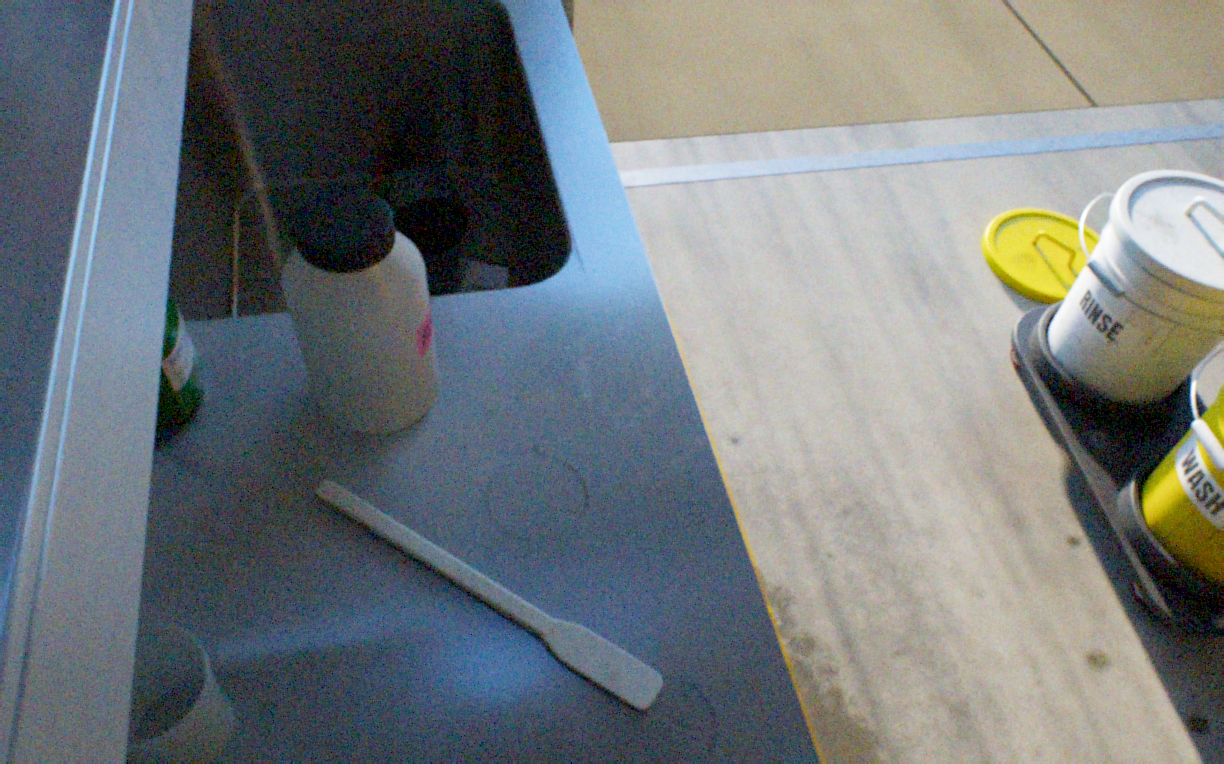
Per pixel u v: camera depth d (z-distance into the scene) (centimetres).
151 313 13.2
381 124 119.3
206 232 102.9
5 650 7.8
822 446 184.8
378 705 57.2
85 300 10.8
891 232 226.3
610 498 67.8
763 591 164.2
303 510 65.0
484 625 61.0
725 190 230.7
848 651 158.6
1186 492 153.6
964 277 218.7
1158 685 159.7
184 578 61.2
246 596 60.8
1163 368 171.4
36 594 8.6
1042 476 184.9
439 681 58.5
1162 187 168.9
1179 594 159.7
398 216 108.1
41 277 10.3
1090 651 162.5
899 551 171.6
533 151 98.0
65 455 9.6
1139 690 158.8
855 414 190.5
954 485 181.8
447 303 78.1
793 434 186.0
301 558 62.8
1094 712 155.7
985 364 202.2
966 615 164.7
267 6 104.7
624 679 59.0
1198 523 152.7
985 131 255.6
